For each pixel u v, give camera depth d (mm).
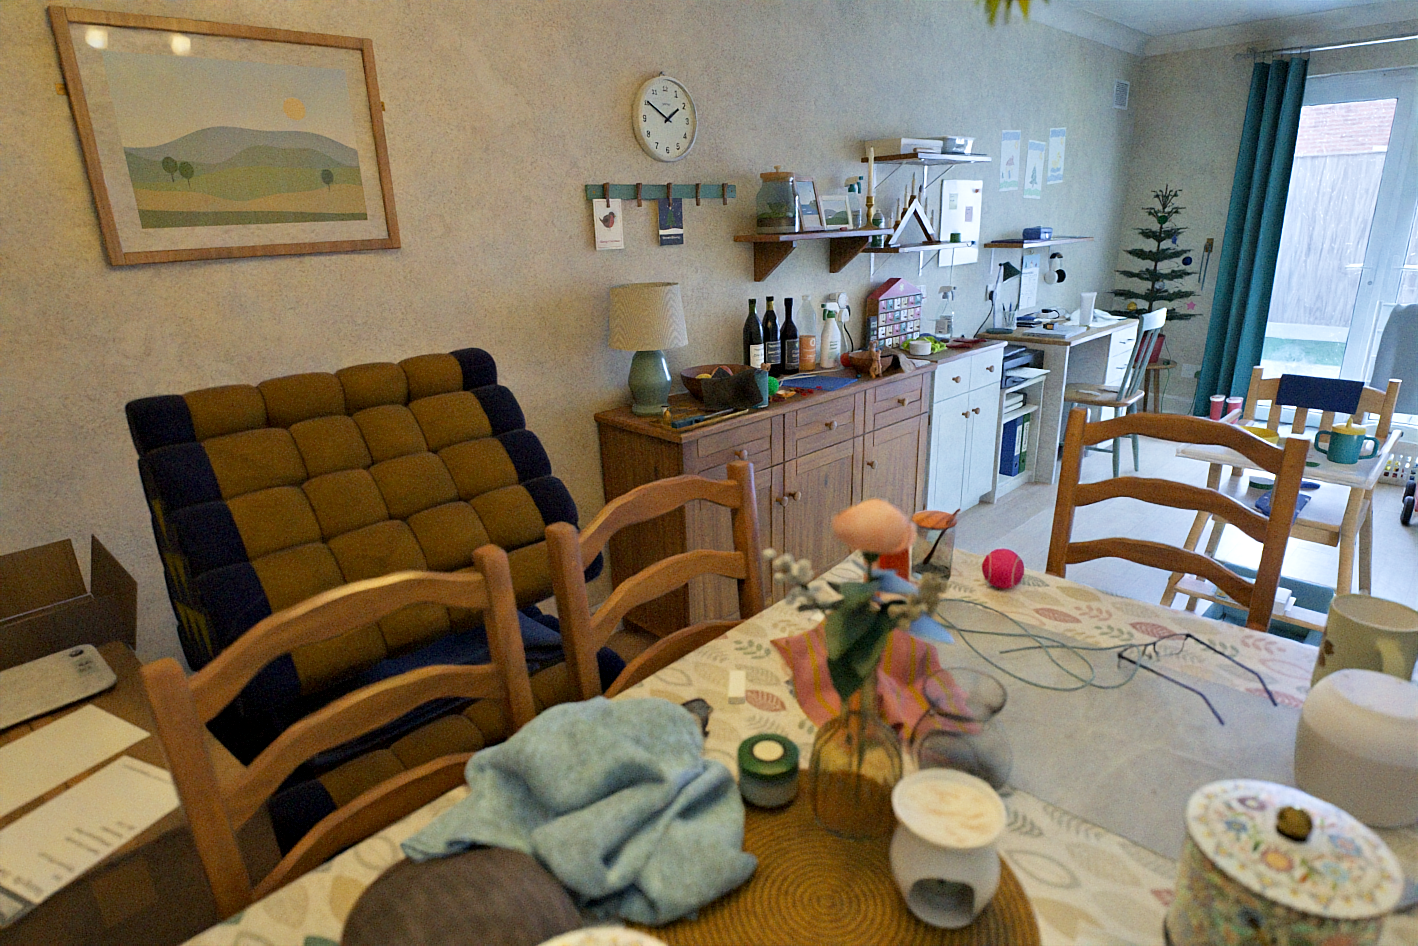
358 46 1803
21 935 736
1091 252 5037
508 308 2240
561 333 2382
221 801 769
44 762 939
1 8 1392
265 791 811
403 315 2034
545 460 1357
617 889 692
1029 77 4025
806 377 2907
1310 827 585
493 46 2048
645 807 733
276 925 712
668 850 719
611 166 2380
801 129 2924
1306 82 4488
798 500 2703
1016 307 4201
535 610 1525
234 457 1097
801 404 2565
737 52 2631
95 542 1582
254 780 802
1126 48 4771
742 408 2444
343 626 860
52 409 1570
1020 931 678
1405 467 3812
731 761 916
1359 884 556
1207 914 604
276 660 985
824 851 775
